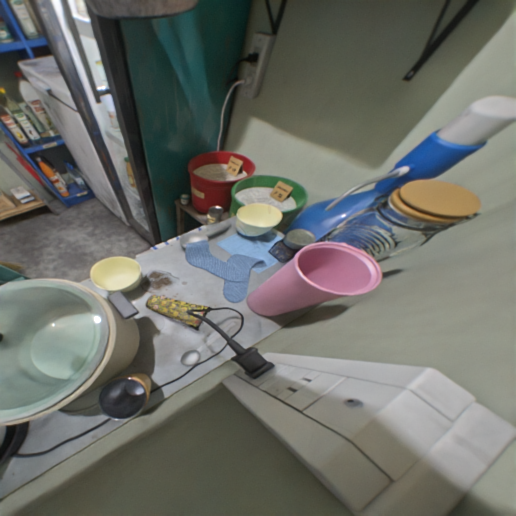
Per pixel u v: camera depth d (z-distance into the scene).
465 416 0.056
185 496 0.098
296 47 0.468
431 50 0.346
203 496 0.092
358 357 0.136
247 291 0.405
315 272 0.283
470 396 0.058
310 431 0.063
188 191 0.927
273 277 0.275
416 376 0.062
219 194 0.740
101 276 0.387
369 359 0.127
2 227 1.538
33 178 1.462
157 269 0.435
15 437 0.279
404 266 0.332
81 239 1.463
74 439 0.291
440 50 0.342
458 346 0.097
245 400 0.110
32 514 0.174
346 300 0.319
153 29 0.418
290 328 0.342
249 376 0.136
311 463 0.053
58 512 0.152
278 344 0.282
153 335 0.366
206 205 0.816
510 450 0.053
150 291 0.410
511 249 0.172
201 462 0.118
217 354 0.342
